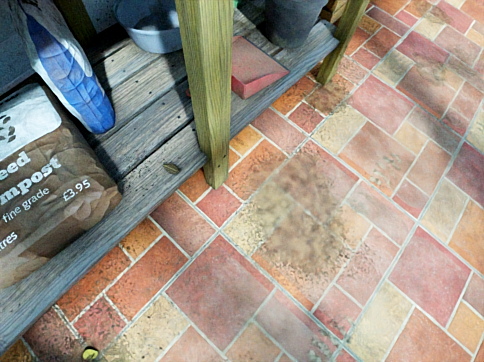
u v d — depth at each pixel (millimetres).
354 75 1042
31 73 725
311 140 905
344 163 883
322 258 754
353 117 958
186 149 635
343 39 813
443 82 1076
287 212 800
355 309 709
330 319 695
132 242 736
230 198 806
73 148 510
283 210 801
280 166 859
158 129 651
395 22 1208
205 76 381
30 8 364
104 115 592
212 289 705
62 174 482
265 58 764
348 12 740
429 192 863
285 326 682
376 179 864
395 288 737
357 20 764
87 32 721
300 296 713
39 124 519
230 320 679
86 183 484
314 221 795
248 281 719
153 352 638
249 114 687
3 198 449
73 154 505
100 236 544
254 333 671
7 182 462
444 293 739
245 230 772
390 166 890
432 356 672
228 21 335
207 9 293
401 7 1266
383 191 851
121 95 684
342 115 958
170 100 688
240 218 785
